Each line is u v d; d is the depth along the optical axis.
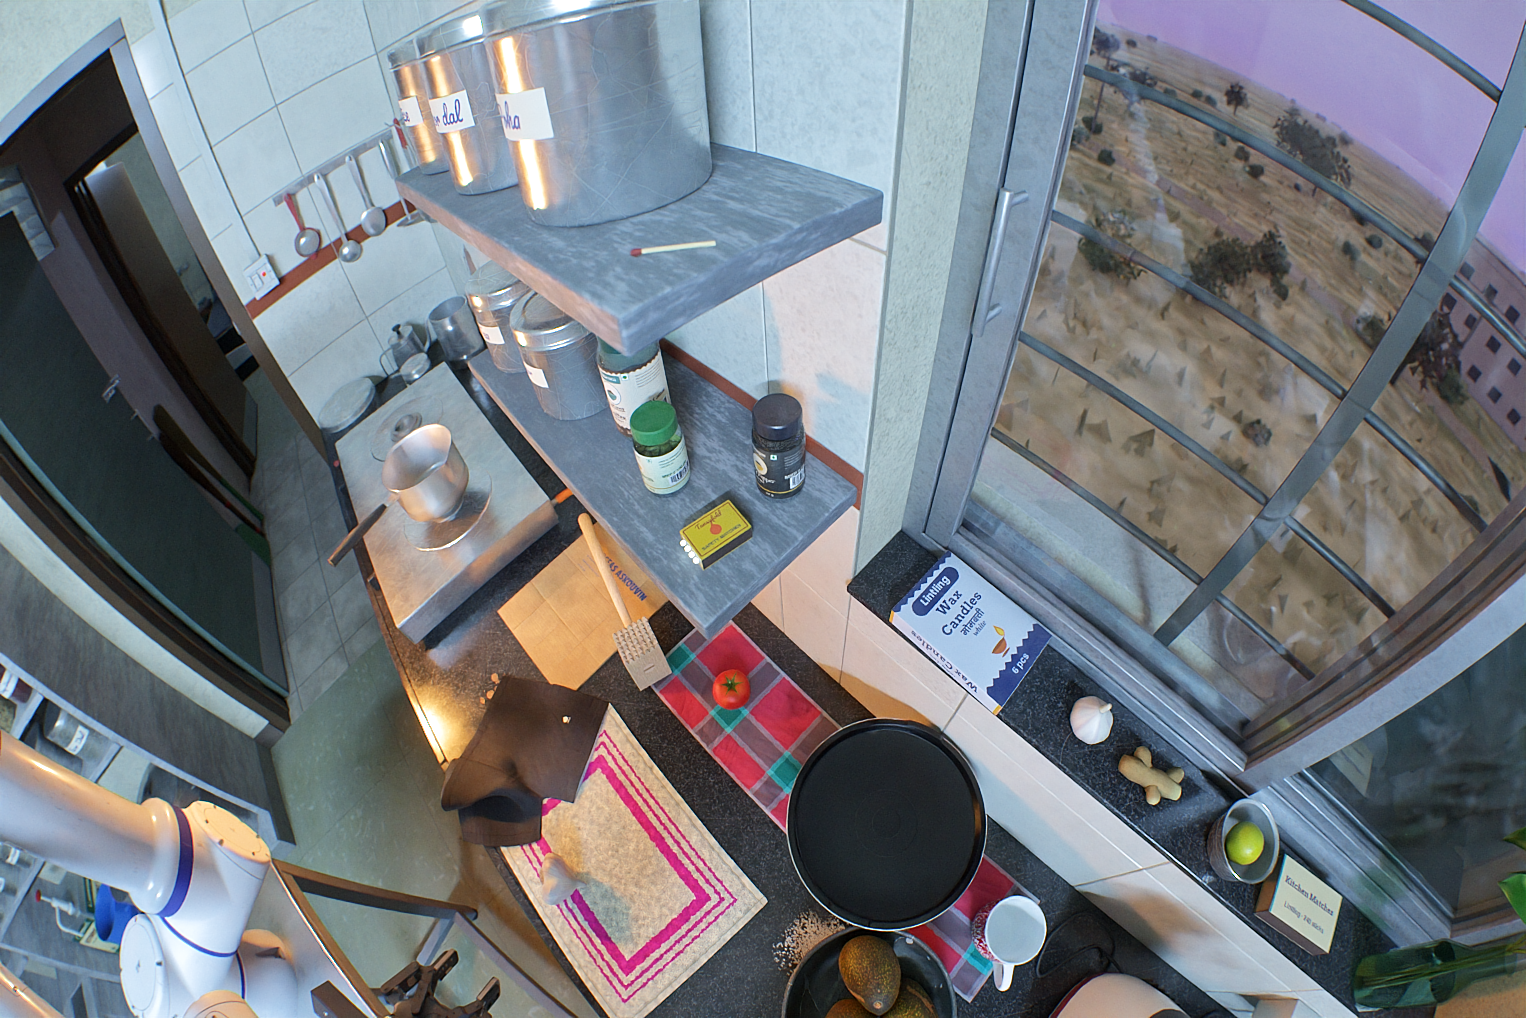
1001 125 0.293
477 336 1.334
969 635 0.553
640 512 0.492
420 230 1.202
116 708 0.722
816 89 0.276
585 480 0.515
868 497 0.525
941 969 0.565
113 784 0.847
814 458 0.528
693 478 0.514
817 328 0.417
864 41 0.235
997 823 0.729
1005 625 0.559
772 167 0.321
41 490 0.521
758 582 0.457
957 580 0.590
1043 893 0.667
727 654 0.883
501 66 0.201
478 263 1.041
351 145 0.902
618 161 0.249
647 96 0.230
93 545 0.729
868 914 0.562
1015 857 0.700
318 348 1.127
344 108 0.827
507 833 0.701
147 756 0.788
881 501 0.558
